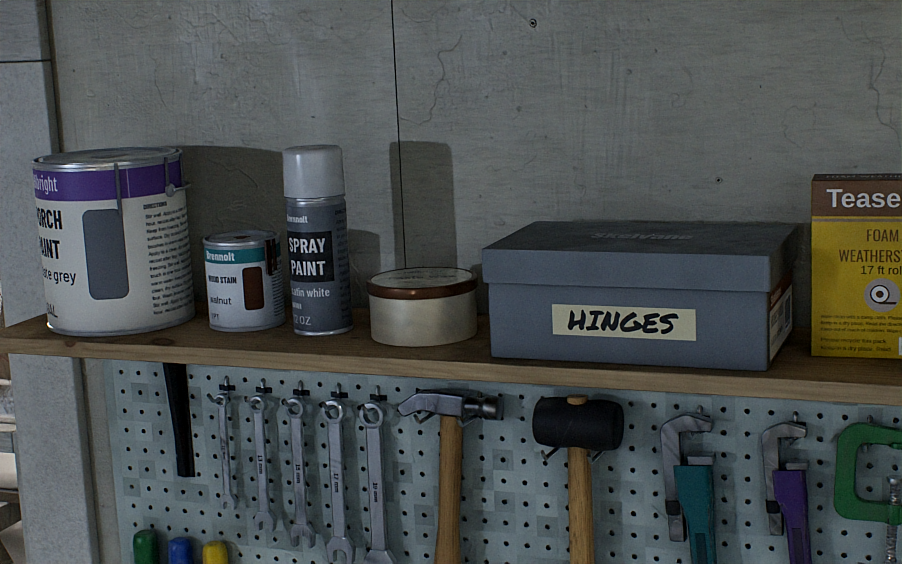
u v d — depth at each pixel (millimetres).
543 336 1419
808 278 1526
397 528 1739
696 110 1534
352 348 1506
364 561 1734
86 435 1903
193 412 1813
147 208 1605
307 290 1560
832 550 1551
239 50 1716
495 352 1441
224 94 1735
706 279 1345
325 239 1549
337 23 1663
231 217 1764
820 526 1550
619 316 1387
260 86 1715
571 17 1563
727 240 1406
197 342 1564
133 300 1611
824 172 1499
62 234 1600
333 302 1564
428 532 1725
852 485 1499
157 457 1846
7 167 1845
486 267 1423
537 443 1651
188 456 1825
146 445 1848
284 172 1553
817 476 1541
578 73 1573
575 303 1401
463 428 1681
